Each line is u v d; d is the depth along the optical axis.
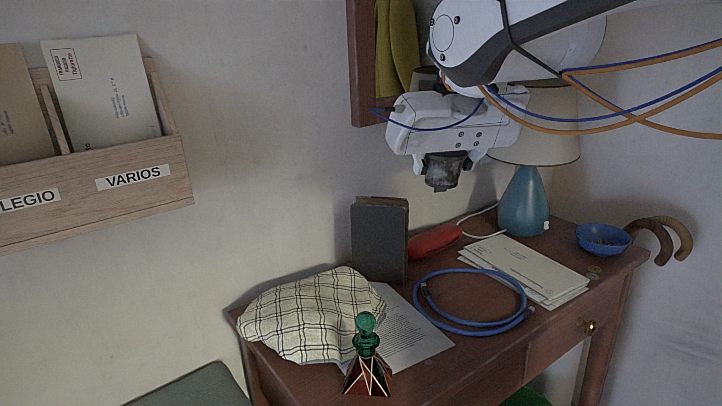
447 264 0.930
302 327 0.686
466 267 0.917
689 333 1.168
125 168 0.589
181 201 0.646
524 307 0.782
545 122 0.878
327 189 0.886
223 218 0.776
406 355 0.697
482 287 0.852
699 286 1.118
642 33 1.069
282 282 0.893
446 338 0.728
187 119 0.690
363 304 0.770
